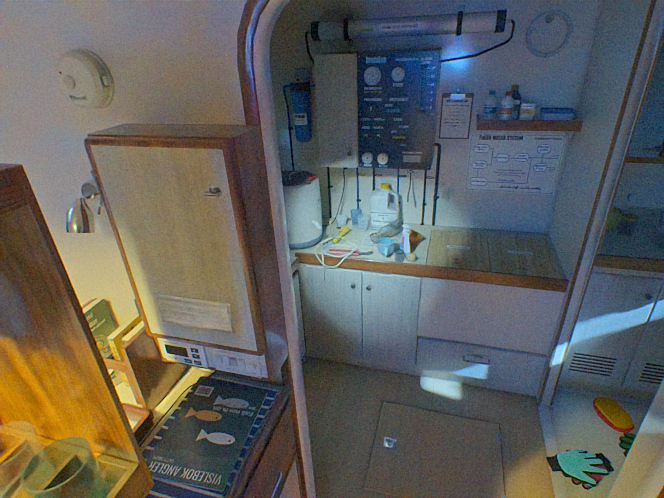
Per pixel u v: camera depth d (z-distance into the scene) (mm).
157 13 761
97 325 1164
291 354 1096
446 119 2120
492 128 1962
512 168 2164
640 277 1804
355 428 2069
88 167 986
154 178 786
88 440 578
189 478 886
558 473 1814
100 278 1170
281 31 2177
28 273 432
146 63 815
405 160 2038
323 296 2262
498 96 2030
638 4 1376
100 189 836
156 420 1050
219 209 777
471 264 2016
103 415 531
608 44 1626
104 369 488
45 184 1055
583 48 1843
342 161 2123
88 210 963
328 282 2206
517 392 2215
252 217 810
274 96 2355
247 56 744
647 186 2024
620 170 1529
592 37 1815
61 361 498
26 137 998
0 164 373
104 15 793
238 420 1015
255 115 794
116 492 531
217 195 739
